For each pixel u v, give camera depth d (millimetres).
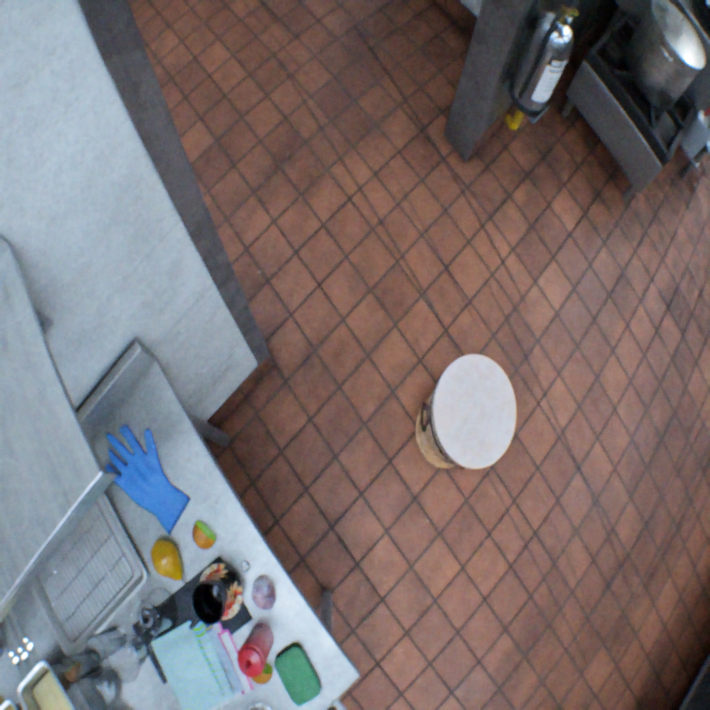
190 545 982
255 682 889
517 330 2015
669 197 2181
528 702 1724
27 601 935
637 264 2093
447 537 1860
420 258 2063
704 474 1901
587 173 2175
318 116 2185
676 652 1732
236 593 901
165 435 1023
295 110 2190
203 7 2328
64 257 629
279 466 1901
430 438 1636
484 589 1821
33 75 388
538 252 2084
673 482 1896
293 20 2302
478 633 1787
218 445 1911
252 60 2248
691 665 1711
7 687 882
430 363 1984
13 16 315
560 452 1924
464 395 1505
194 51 2264
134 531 982
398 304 2025
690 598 1784
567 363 1994
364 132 2172
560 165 2175
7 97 374
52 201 538
